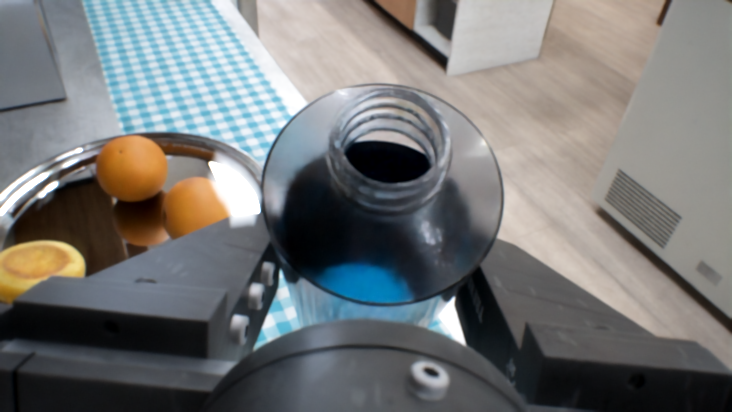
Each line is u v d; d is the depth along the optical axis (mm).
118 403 88
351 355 73
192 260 136
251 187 629
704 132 1546
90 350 96
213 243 148
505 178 2142
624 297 1728
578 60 2940
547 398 99
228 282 126
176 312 97
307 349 76
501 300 132
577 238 1915
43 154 659
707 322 1672
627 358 98
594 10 3480
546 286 144
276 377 72
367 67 2742
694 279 1698
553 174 2179
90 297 99
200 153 668
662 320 1668
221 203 526
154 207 600
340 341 77
